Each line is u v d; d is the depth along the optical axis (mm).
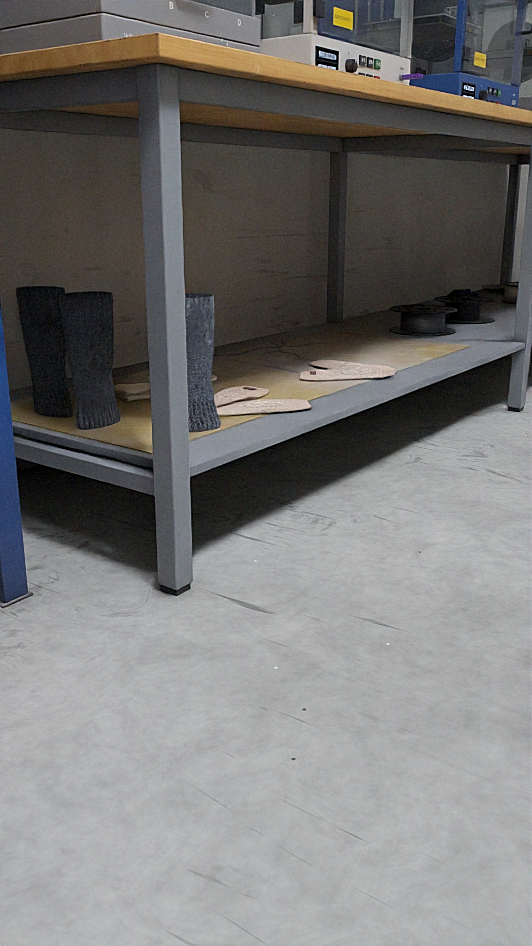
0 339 1190
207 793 885
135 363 2144
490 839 823
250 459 1996
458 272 3585
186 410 1248
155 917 734
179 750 954
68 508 1685
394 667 1121
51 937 714
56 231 1871
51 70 1154
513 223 3738
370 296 3029
